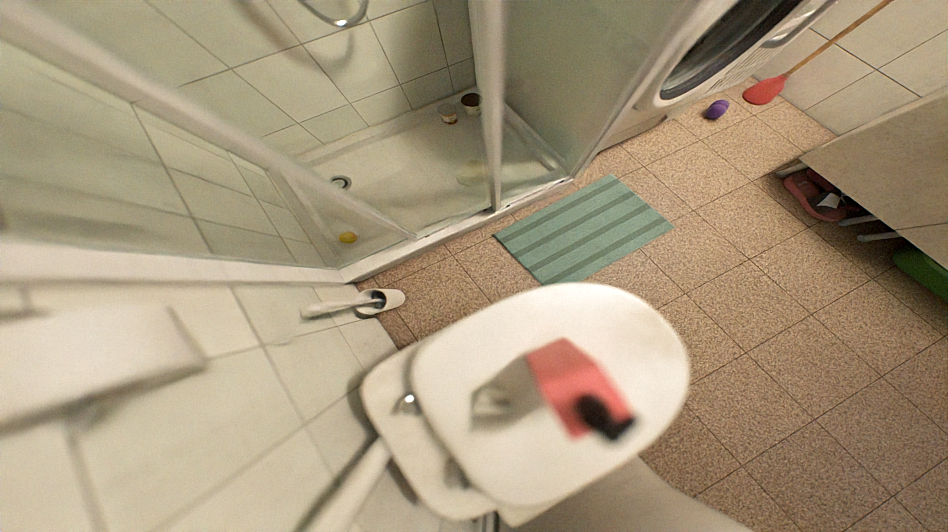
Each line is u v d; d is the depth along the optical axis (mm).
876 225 878
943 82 734
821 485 687
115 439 237
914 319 796
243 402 344
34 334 187
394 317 816
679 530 382
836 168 758
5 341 180
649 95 608
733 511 675
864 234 870
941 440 711
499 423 346
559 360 290
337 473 382
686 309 812
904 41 740
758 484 689
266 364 407
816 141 969
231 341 387
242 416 332
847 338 784
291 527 297
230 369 359
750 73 994
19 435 201
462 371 365
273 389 389
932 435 714
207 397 316
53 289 270
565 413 237
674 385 360
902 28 729
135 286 333
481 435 343
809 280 832
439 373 365
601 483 540
